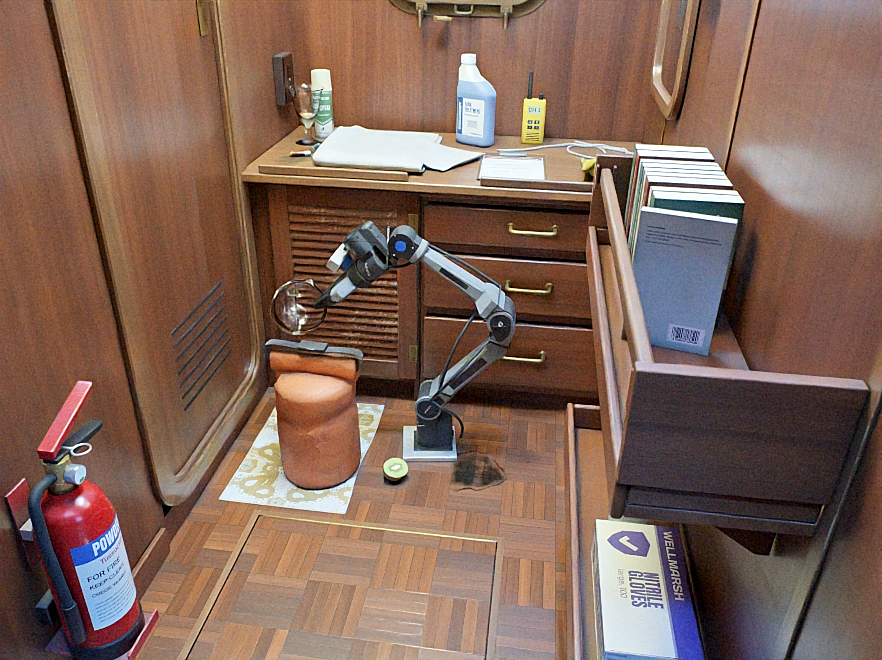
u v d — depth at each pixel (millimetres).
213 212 1615
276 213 1772
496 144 1965
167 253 1424
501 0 1865
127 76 1239
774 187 871
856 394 585
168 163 1400
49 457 971
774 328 831
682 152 1105
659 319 924
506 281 1769
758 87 968
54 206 1069
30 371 1046
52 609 1109
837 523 632
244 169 1721
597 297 998
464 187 1646
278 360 1611
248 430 1869
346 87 2051
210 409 1683
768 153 904
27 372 1040
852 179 658
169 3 1356
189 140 1477
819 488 632
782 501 654
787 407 599
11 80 962
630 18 1869
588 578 1096
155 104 1336
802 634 686
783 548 751
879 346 583
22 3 971
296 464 1645
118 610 1092
